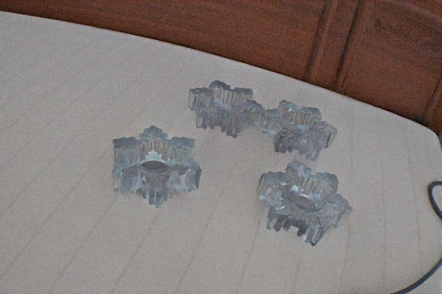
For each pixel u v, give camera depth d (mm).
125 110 527
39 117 483
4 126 455
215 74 651
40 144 442
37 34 695
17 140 439
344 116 618
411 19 588
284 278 355
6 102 498
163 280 332
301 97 640
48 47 652
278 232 401
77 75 584
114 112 520
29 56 618
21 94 520
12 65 585
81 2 775
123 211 387
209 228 390
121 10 762
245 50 741
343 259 384
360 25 628
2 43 650
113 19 782
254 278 350
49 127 471
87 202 386
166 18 746
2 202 359
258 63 750
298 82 684
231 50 750
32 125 468
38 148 436
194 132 513
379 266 381
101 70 607
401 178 513
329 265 375
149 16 754
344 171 503
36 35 691
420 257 397
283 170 483
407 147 582
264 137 532
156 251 356
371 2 596
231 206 420
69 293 299
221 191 435
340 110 631
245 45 734
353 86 713
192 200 417
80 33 716
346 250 394
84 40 690
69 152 441
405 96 684
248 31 714
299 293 343
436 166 558
